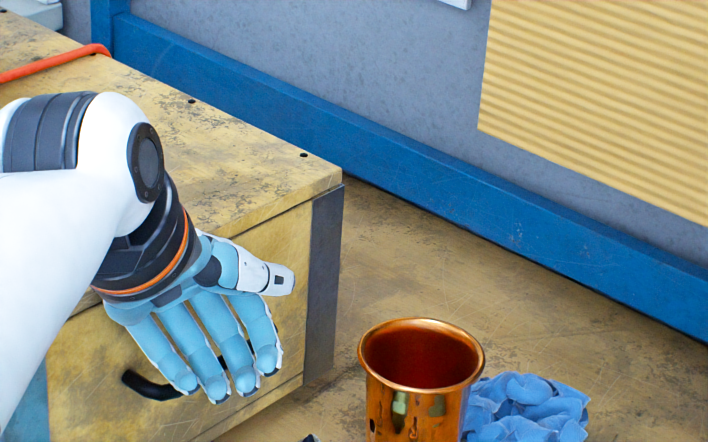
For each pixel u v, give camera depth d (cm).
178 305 82.8
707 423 104.2
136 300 71.4
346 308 114.4
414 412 90.6
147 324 81.9
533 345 111.5
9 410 53.5
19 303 54.7
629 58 81.9
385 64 127.9
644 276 111.3
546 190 120.5
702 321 109.1
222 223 88.7
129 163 63.7
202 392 93.2
